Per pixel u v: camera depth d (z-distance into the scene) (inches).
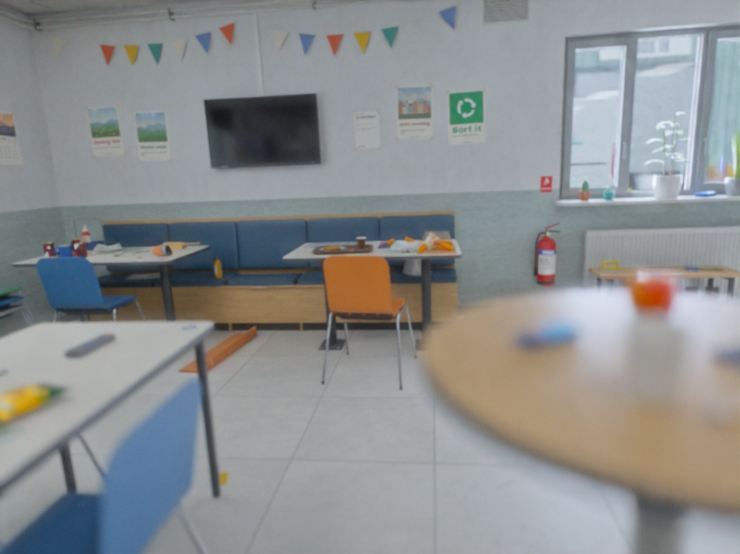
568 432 18.78
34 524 51.13
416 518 75.65
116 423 109.10
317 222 173.31
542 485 82.17
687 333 20.85
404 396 116.09
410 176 168.48
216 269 167.68
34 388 50.95
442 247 136.06
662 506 15.57
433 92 162.06
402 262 171.90
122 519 40.25
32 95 172.84
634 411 20.15
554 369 24.52
